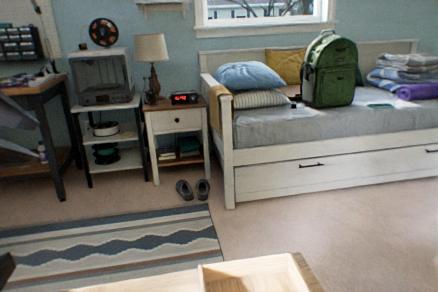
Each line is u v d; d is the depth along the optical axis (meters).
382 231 1.822
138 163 2.523
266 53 2.734
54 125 2.733
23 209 2.217
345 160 2.147
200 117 2.344
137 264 1.648
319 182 2.178
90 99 2.287
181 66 2.756
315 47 2.090
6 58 2.343
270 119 2.009
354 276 1.515
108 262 1.672
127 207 2.182
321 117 2.056
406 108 2.157
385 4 2.893
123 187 2.458
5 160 0.262
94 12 2.494
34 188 2.506
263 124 1.993
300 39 2.863
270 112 2.156
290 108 2.218
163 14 2.588
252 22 2.833
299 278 0.470
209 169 2.504
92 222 2.023
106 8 2.499
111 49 2.305
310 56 2.116
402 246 1.697
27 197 2.375
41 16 2.418
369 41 2.963
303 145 2.049
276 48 2.765
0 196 2.407
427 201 2.093
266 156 2.027
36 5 2.284
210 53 2.679
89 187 2.459
